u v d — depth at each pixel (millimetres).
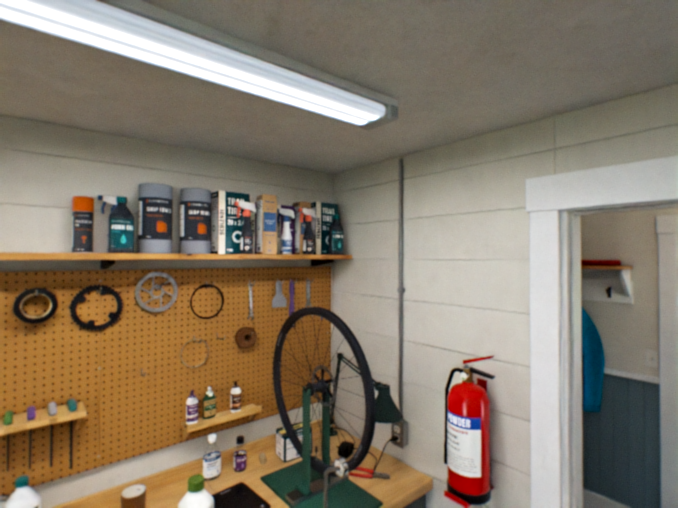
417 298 1695
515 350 1357
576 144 1217
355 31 799
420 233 1687
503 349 1391
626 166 1093
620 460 2597
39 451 1305
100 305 1422
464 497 1320
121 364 1463
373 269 1910
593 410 2691
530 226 1303
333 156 1792
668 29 790
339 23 772
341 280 2100
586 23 770
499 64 935
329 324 2102
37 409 1302
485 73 981
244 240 1631
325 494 1299
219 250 1625
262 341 1843
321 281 2071
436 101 1157
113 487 1456
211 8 726
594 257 2733
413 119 1309
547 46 855
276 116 1284
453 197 1559
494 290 1420
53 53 889
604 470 2667
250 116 1284
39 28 693
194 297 1640
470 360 1372
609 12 736
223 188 1752
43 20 669
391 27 785
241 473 1650
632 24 773
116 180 1480
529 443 1316
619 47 858
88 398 1395
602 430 2679
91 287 1395
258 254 1640
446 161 1587
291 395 1943
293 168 1993
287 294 1934
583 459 2767
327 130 1425
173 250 1611
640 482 2512
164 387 1560
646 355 2496
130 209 1510
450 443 1369
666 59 910
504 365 1387
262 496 1491
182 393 1605
